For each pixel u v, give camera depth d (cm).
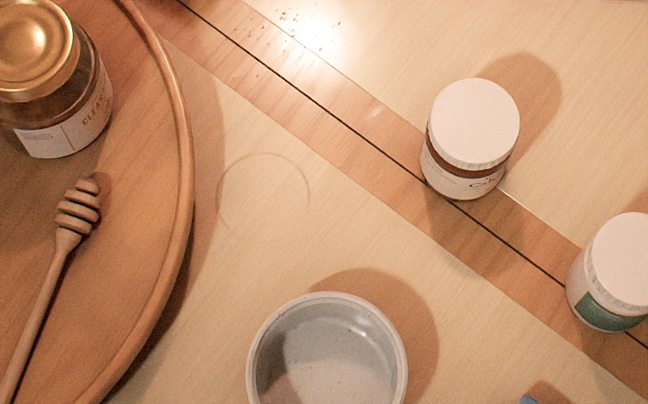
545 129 80.3
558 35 83.1
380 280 75.5
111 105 73.7
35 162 73.2
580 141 80.1
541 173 79.1
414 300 75.2
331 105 80.0
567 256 77.0
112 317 69.9
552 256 77.0
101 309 70.0
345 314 72.4
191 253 75.4
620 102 81.4
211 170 77.6
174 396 71.9
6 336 69.0
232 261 75.4
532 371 74.0
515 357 74.2
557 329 75.2
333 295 70.1
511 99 72.3
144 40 76.7
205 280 74.8
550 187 78.7
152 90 75.5
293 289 74.9
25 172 72.9
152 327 70.2
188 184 72.6
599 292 69.9
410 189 78.1
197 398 72.0
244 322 73.9
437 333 74.5
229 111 79.2
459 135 71.2
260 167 77.9
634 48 83.1
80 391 68.1
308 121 79.4
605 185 79.0
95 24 77.0
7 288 70.1
